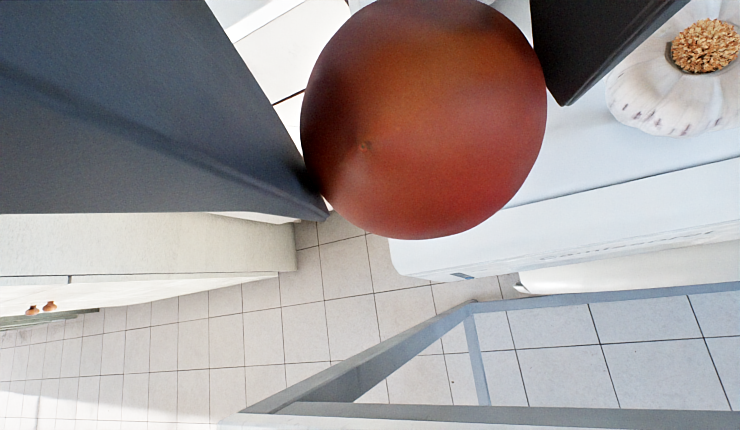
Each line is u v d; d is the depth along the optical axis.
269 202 0.051
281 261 1.216
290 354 1.231
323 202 0.077
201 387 1.394
